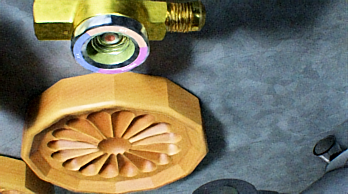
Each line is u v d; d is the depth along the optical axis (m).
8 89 0.283
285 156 0.378
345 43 0.279
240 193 0.111
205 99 0.309
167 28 0.226
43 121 0.273
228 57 0.280
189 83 0.295
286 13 0.256
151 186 0.346
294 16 0.258
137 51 0.219
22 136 0.306
